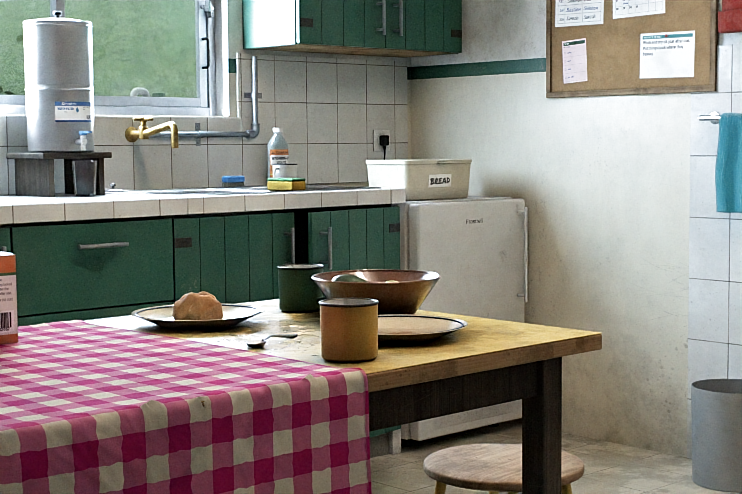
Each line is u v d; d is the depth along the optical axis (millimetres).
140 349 1975
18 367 1823
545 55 4652
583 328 4601
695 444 3964
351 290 2203
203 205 3764
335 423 1719
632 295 4437
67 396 1609
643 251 4393
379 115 5040
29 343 2045
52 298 3459
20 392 1638
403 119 5129
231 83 4563
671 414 4350
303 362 1844
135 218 3814
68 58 3821
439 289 4426
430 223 4379
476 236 4538
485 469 2390
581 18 4507
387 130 5058
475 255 4540
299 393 1676
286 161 4623
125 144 4272
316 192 4054
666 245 4324
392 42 4650
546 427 2100
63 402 1572
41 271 3433
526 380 2081
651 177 4351
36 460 1423
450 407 1963
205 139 4488
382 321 2169
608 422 4545
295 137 4760
